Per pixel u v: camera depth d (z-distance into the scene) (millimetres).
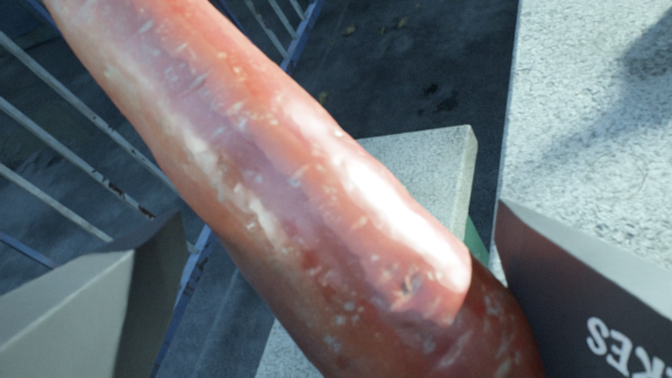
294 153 88
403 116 1699
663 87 444
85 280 72
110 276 76
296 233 85
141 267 85
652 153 412
